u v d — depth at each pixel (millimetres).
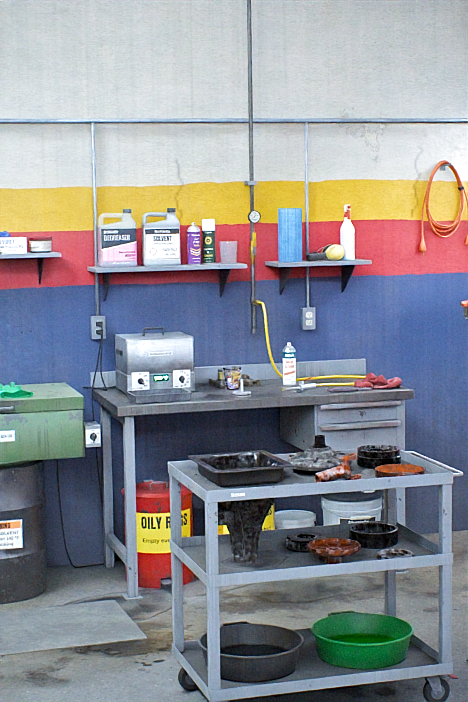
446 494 4946
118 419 6541
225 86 7055
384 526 5332
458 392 7587
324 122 7180
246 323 7214
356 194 7308
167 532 6619
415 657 5183
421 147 7381
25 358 6916
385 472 4980
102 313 7000
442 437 7588
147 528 6615
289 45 7125
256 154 7136
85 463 7054
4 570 6407
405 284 7436
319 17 7154
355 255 7341
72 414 6399
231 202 7125
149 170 6991
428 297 7481
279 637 5228
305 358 7323
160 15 6926
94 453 7062
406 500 7567
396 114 7324
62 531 7057
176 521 5210
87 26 6833
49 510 7028
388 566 4907
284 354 6955
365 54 7242
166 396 6449
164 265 6898
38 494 6517
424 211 7423
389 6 7252
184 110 7009
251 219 7069
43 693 5258
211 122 7014
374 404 6688
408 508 7575
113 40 6875
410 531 5328
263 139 7138
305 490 4792
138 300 7044
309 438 6732
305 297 7288
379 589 6562
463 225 7494
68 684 5351
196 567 4870
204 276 7126
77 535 7081
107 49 6871
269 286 7227
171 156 7015
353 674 4913
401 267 7420
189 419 7182
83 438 6429
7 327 6875
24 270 6870
